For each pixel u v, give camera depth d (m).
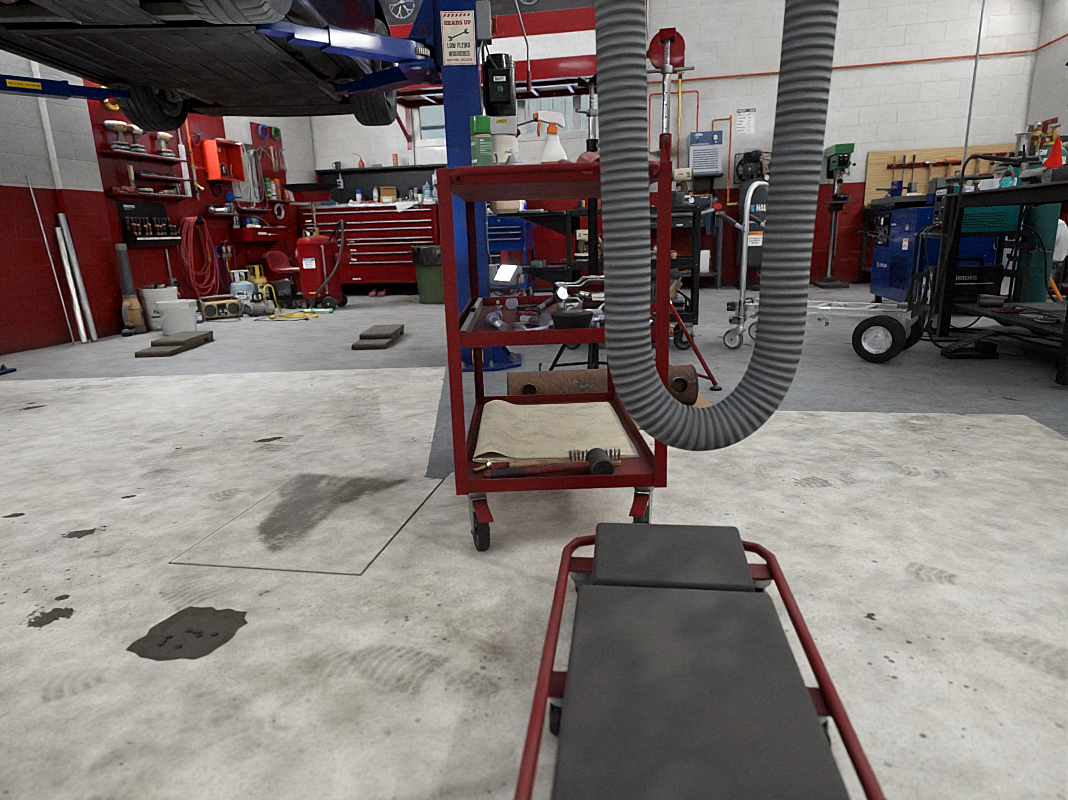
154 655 1.314
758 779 0.819
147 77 4.179
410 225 8.456
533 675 1.200
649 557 1.338
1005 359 3.683
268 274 8.201
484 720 1.095
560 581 1.319
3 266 4.955
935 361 3.693
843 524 1.756
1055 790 0.937
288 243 8.626
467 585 1.512
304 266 7.157
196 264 6.949
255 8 2.422
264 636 1.347
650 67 8.205
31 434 2.854
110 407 3.277
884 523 1.755
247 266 7.564
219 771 1.013
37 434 2.851
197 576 1.598
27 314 5.140
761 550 1.424
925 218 5.158
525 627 1.345
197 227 6.858
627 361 1.315
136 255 6.169
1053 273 6.433
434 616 1.395
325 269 7.172
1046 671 1.176
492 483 1.617
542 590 1.481
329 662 1.257
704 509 1.874
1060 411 2.693
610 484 1.623
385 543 1.725
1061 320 3.377
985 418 2.632
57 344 5.390
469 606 1.427
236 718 1.121
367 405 3.150
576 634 1.120
